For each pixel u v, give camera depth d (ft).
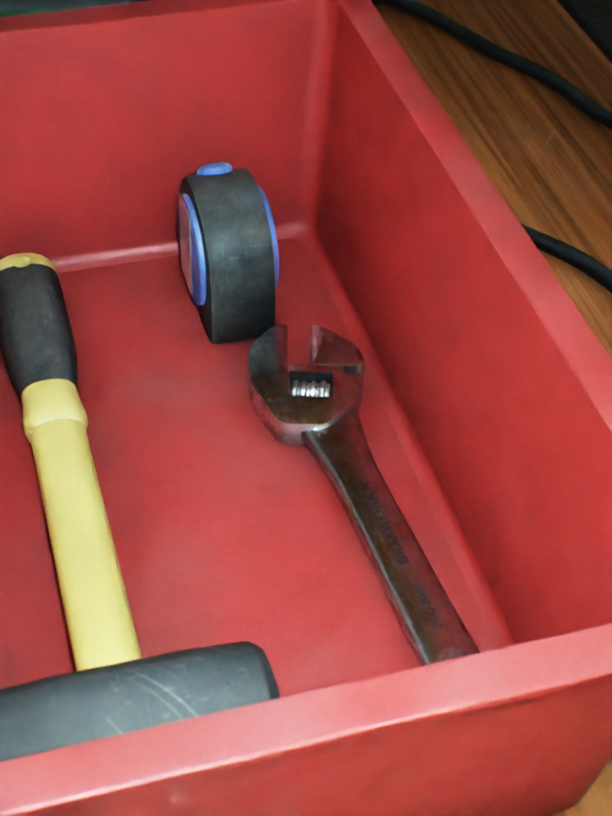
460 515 1.782
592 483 1.417
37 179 2.084
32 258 2.075
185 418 1.941
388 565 1.713
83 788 1.056
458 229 1.682
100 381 1.994
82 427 1.814
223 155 2.150
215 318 2.005
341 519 1.807
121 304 2.124
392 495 1.806
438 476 1.843
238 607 1.696
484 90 2.655
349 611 1.696
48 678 1.422
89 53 1.979
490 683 1.137
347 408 1.903
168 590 1.713
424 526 1.802
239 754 1.082
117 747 1.084
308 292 2.157
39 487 1.837
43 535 1.775
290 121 2.145
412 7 2.853
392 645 1.660
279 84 2.098
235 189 1.983
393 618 1.690
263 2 2.008
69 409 1.818
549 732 1.310
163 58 2.017
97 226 2.167
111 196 2.140
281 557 1.757
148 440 1.907
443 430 1.806
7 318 1.970
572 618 1.497
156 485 1.845
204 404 1.963
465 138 2.527
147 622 1.676
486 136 2.533
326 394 1.929
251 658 1.427
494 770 1.347
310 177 2.213
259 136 2.146
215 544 1.771
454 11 2.889
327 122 2.133
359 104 1.982
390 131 1.872
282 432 1.888
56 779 1.061
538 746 1.330
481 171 1.695
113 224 2.173
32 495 1.826
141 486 1.843
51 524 1.673
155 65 2.020
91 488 1.713
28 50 1.950
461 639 1.635
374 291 2.011
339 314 2.119
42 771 1.066
